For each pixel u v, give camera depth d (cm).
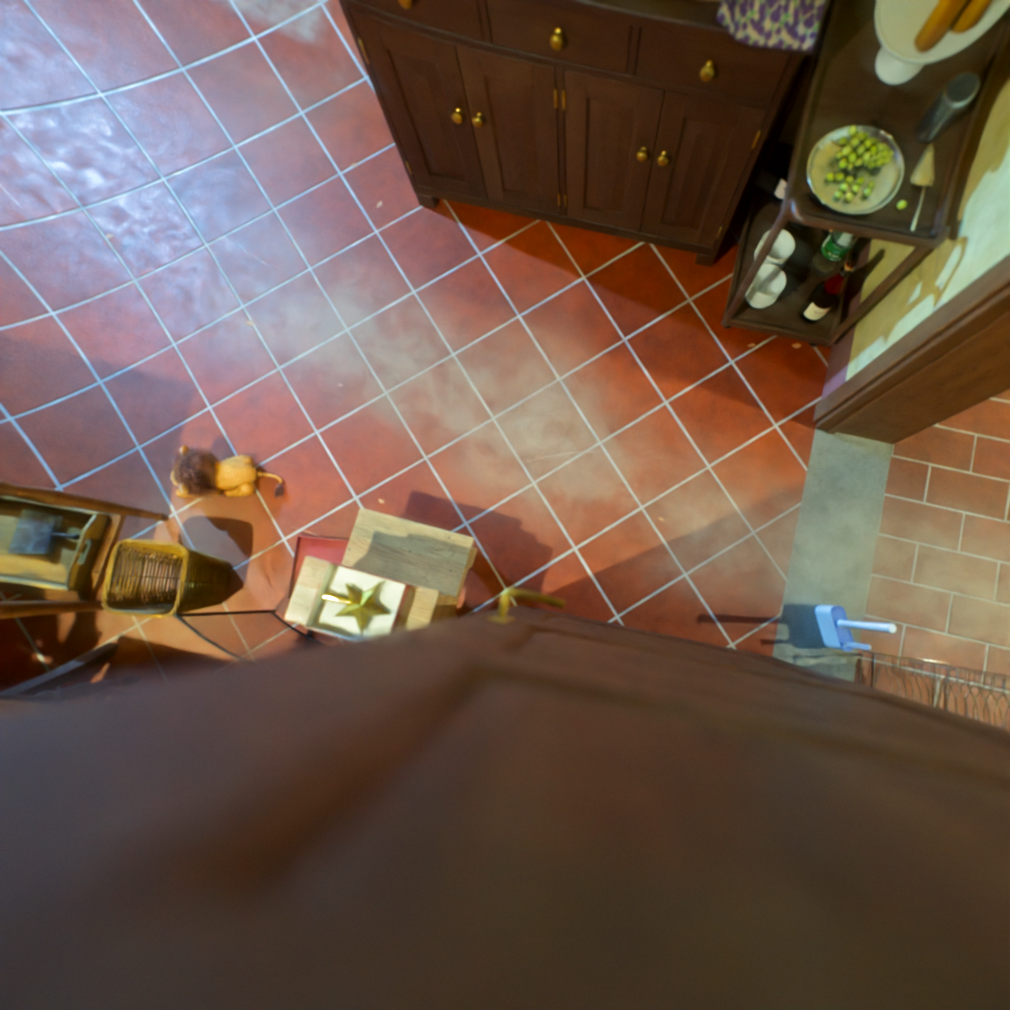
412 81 170.7
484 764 24.1
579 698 47.4
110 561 180.6
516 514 211.8
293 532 211.6
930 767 46.8
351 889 14.3
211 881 13.0
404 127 188.7
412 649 48.9
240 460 209.1
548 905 15.0
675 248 217.0
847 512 210.8
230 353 220.7
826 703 78.7
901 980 15.2
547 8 141.6
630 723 37.9
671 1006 11.0
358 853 16.0
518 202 212.2
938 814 30.7
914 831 26.7
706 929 15.2
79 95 233.1
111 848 12.8
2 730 18.4
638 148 174.5
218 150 231.5
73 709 20.4
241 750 19.1
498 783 21.9
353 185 229.5
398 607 153.6
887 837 24.9
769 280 200.9
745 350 219.3
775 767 33.9
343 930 12.3
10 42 234.3
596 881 16.2
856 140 143.9
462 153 194.0
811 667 203.7
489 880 15.5
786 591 207.1
